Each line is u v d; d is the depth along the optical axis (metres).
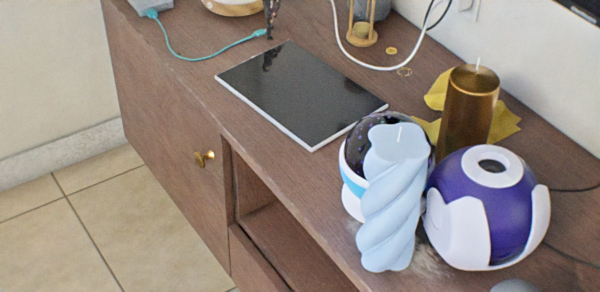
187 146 1.458
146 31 1.420
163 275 1.694
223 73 1.314
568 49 1.158
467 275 1.010
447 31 1.381
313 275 1.320
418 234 1.062
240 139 1.203
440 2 1.276
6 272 1.695
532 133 1.221
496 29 1.273
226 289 1.668
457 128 1.048
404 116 1.029
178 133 1.476
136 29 1.425
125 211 1.834
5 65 1.695
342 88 1.288
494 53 1.299
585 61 1.139
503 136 1.212
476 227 0.910
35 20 1.673
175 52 1.372
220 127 1.234
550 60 1.197
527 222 0.924
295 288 1.306
